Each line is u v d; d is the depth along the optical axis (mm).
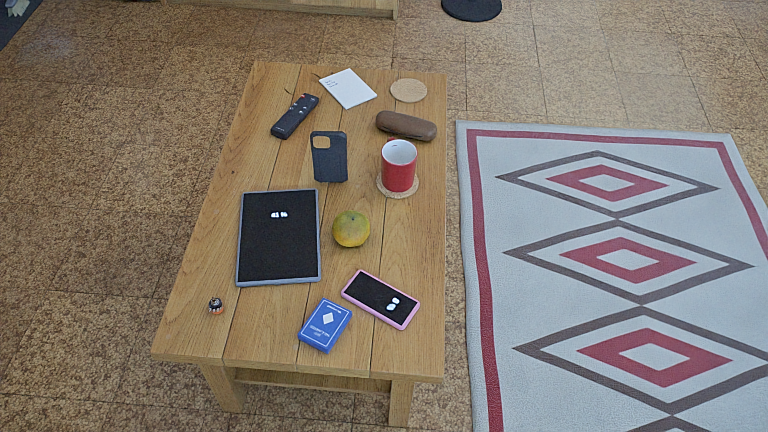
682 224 1812
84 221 1776
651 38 2463
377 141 1424
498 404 1434
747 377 1495
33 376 1461
